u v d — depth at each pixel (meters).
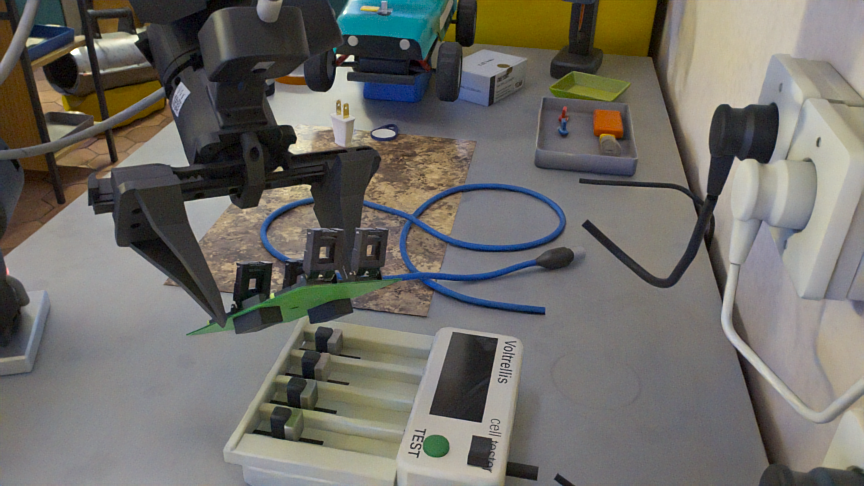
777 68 0.472
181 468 0.448
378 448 0.437
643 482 0.450
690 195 0.693
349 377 0.489
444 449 0.408
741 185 0.402
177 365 0.526
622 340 0.566
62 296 0.592
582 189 0.781
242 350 0.542
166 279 0.616
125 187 0.380
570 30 1.024
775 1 0.615
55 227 0.682
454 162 0.824
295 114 0.933
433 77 1.069
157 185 0.386
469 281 0.628
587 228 0.635
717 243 0.713
